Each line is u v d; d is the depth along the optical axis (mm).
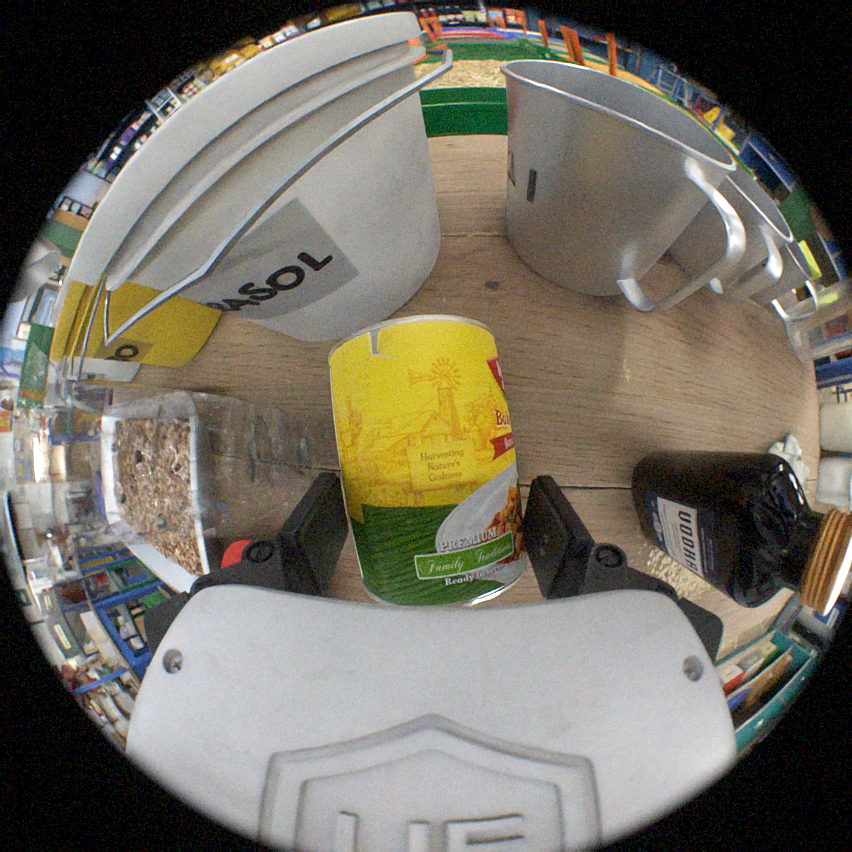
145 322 121
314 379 174
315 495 88
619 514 140
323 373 173
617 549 65
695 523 76
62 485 1251
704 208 70
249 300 92
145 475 197
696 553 77
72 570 549
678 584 129
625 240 85
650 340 137
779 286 70
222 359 192
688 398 132
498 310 154
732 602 113
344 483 104
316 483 95
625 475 140
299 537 71
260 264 73
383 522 89
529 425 151
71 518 1204
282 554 69
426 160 84
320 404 173
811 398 89
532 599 148
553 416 149
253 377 184
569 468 147
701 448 129
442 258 161
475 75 147
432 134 228
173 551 190
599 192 66
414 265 135
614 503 141
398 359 88
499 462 95
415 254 127
